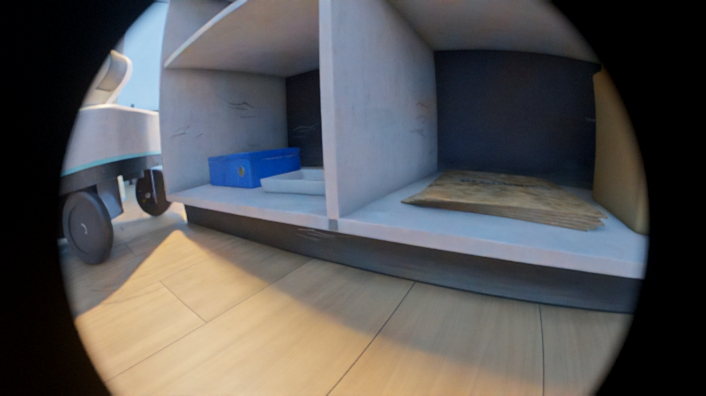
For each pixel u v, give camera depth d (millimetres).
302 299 351
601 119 360
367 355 248
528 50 536
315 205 434
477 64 647
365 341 269
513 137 664
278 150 676
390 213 373
